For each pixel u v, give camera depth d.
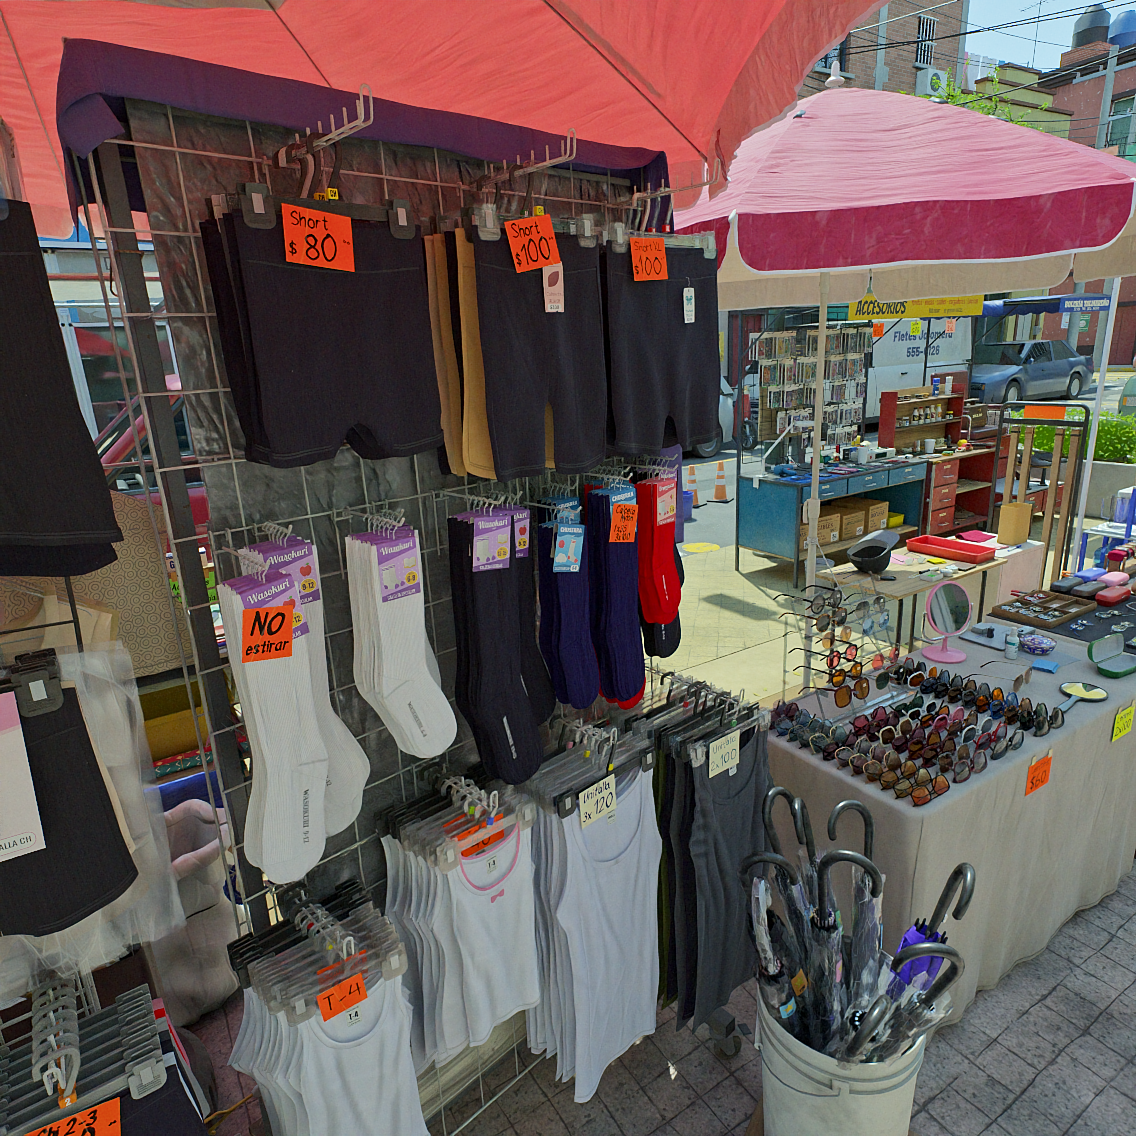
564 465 1.282
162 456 1.051
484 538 1.210
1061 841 2.088
